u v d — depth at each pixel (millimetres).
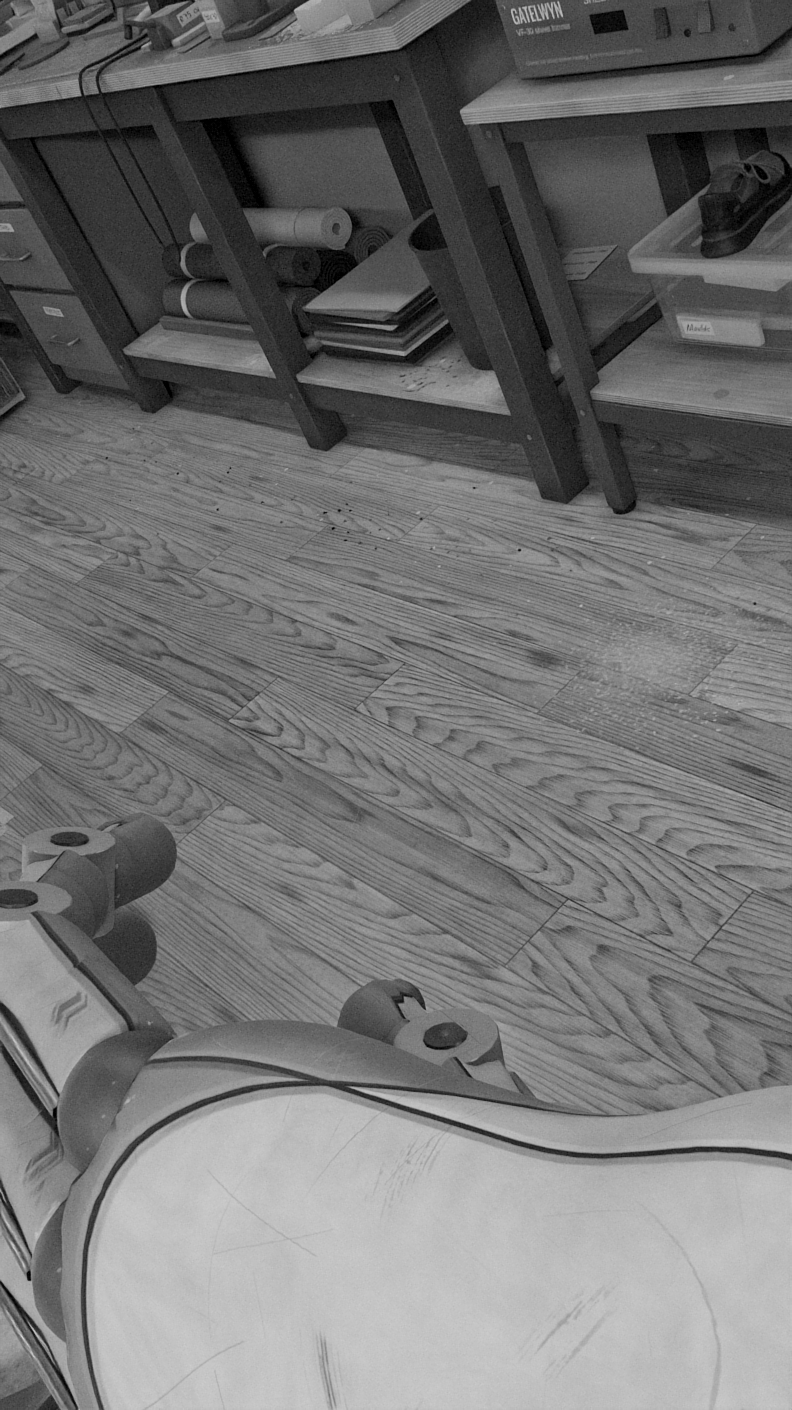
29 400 4199
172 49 2534
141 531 3173
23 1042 165
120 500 3354
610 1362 109
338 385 2874
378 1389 120
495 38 2739
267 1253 126
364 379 2822
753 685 1970
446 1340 117
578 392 2285
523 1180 120
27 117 3085
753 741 1885
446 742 2147
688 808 1838
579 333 2224
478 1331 115
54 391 4170
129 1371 139
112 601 2963
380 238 3200
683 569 2244
